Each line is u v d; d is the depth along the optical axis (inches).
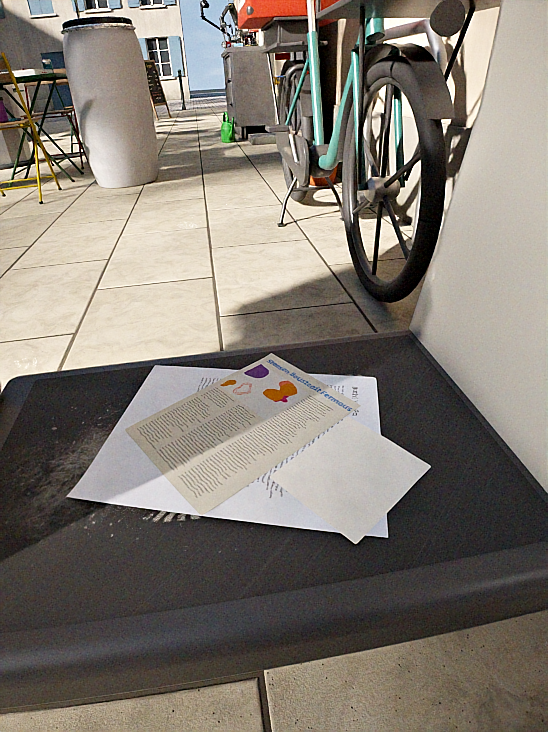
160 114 396.06
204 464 15.97
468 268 18.65
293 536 13.42
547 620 20.38
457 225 19.44
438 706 17.78
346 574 12.28
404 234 70.16
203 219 82.73
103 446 17.02
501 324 16.60
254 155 148.10
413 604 11.69
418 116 33.70
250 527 13.76
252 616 11.47
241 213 85.06
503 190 16.47
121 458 16.43
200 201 95.25
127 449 16.82
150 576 12.50
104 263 65.31
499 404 16.65
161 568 12.70
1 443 17.55
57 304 53.76
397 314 47.35
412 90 34.09
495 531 13.13
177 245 70.39
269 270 59.42
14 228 85.75
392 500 14.25
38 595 12.09
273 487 14.97
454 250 19.66
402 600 11.69
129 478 15.58
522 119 15.39
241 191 101.34
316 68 62.84
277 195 96.28
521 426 15.48
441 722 17.28
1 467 16.39
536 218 14.84
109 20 93.01
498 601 11.99
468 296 18.65
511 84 15.78
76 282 59.52
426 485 14.78
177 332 46.31
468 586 11.88
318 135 65.36
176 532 13.72
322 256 63.24
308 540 13.27
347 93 49.02
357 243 54.38
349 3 30.35
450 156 58.61
